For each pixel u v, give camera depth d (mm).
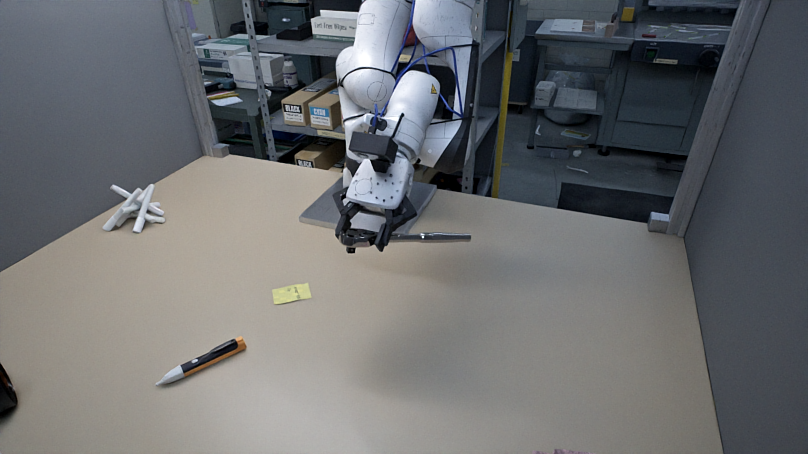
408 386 803
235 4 5378
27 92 1072
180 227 1234
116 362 857
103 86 1237
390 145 756
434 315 945
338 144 2200
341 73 1097
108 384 816
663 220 1159
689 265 1062
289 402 780
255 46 1830
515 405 768
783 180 676
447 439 720
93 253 1143
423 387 801
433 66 2125
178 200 1354
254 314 956
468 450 705
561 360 844
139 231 1208
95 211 1281
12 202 1085
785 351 578
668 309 949
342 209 821
